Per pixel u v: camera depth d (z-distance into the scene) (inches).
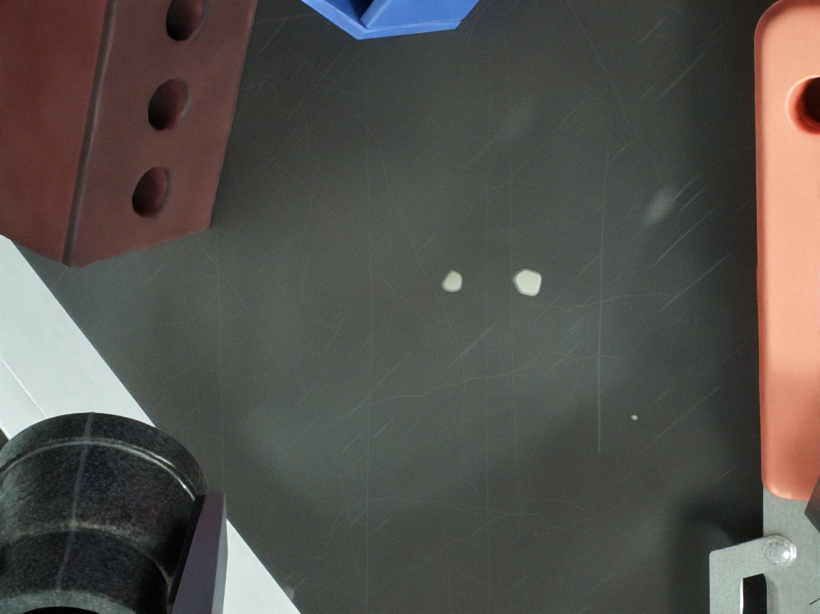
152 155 12.35
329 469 13.60
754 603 11.56
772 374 10.44
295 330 13.42
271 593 18.68
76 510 9.78
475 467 12.70
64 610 10.64
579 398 11.97
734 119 10.69
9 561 9.68
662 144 11.04
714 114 10.77
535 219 11.79
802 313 10.21
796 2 9.82
